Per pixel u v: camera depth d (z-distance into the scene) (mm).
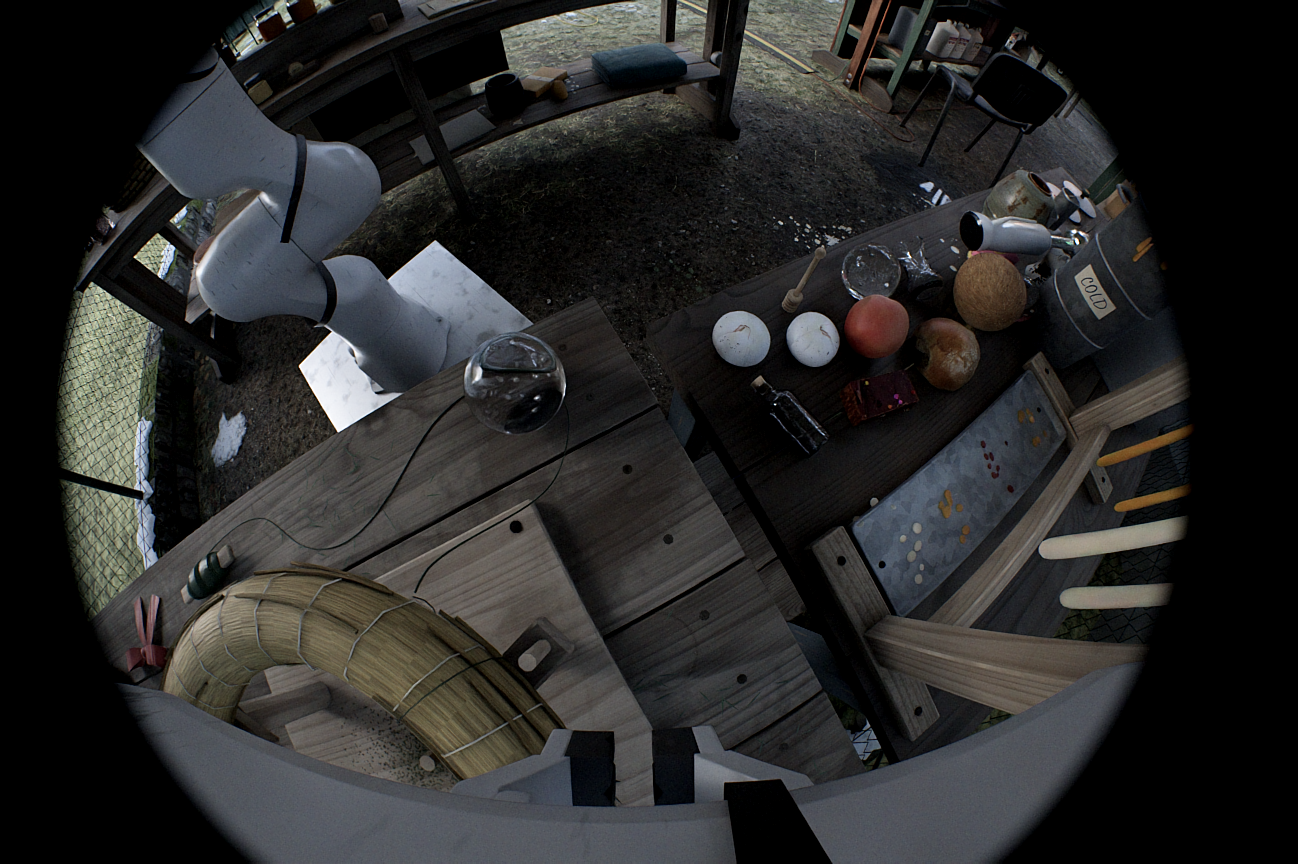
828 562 367
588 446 328
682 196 1481
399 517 312
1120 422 317
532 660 148
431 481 321
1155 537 123
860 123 1705
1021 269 516
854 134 1664
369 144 1267
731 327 420
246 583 145
